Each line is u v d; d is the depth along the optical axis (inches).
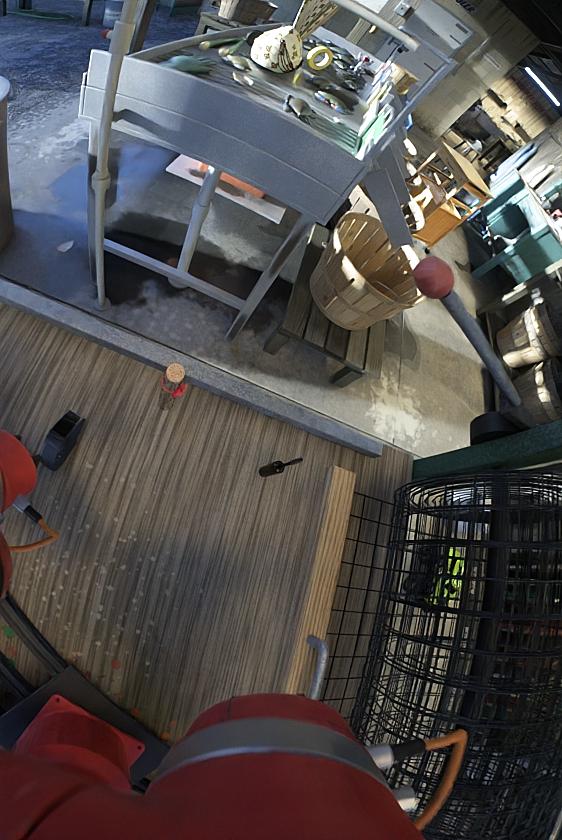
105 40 67.51
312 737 2.61
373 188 31.59
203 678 13.30
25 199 43.52
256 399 18.51
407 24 103.24
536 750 6.61
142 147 59.39
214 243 60.41
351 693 16.30
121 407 15.74
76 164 50.42
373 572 19.64
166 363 16.66
